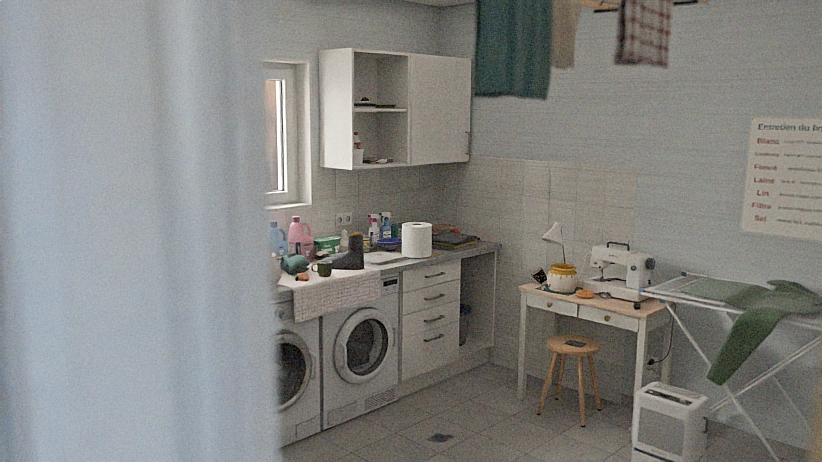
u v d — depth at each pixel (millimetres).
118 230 1089
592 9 4225
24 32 948
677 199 3998
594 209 4373
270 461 1153
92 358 1086
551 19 2583
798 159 3529
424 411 4279
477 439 3924
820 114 3442
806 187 3519
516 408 4336
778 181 3606
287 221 4327
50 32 982
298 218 4170
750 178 3700
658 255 4118
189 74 998
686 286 3744
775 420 3766
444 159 4800
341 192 4610
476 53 2356
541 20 2559
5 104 953
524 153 4695
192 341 1089
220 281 1040
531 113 4618
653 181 4085
